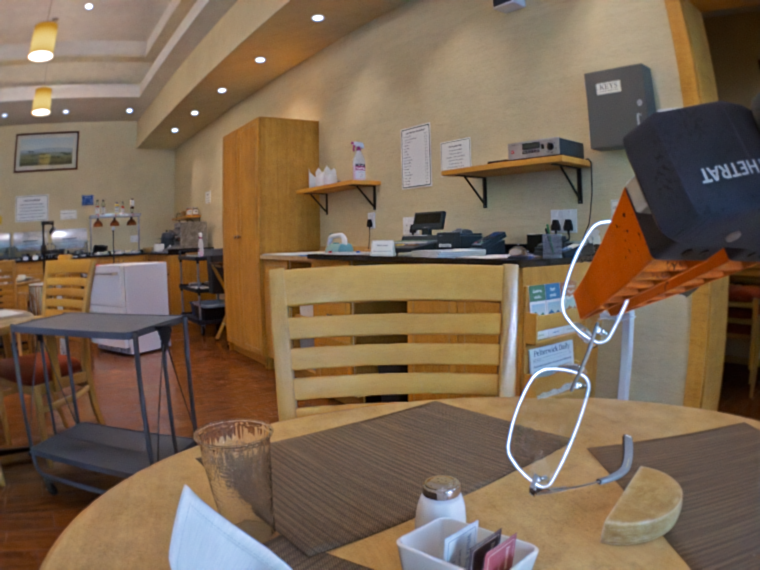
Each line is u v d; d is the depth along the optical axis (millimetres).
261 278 4229
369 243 3865
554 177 2548
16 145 6970
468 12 2906
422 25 3258
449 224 3212
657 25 1931
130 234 8324
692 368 1956
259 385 3773
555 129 2510
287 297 1036
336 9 3474
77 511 1711
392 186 3650
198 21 4455
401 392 1041
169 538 472
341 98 4120
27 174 7170
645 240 154
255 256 4268
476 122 2958
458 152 3096
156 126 6790
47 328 1696
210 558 259
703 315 1910
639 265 162
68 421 2746
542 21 2475
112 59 6613
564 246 2328
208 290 5719
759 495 450
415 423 848
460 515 465
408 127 3464
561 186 2518
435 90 3217
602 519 491
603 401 897
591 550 434
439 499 462
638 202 137
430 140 3291
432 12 3165
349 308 3095
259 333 4295
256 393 3567
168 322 1887
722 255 174
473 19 2881
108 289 4607
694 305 1946
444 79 3141
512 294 1026
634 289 197
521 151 2417
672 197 124
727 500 464
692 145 123
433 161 3288
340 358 1040
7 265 3768
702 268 184
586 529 476
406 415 890
